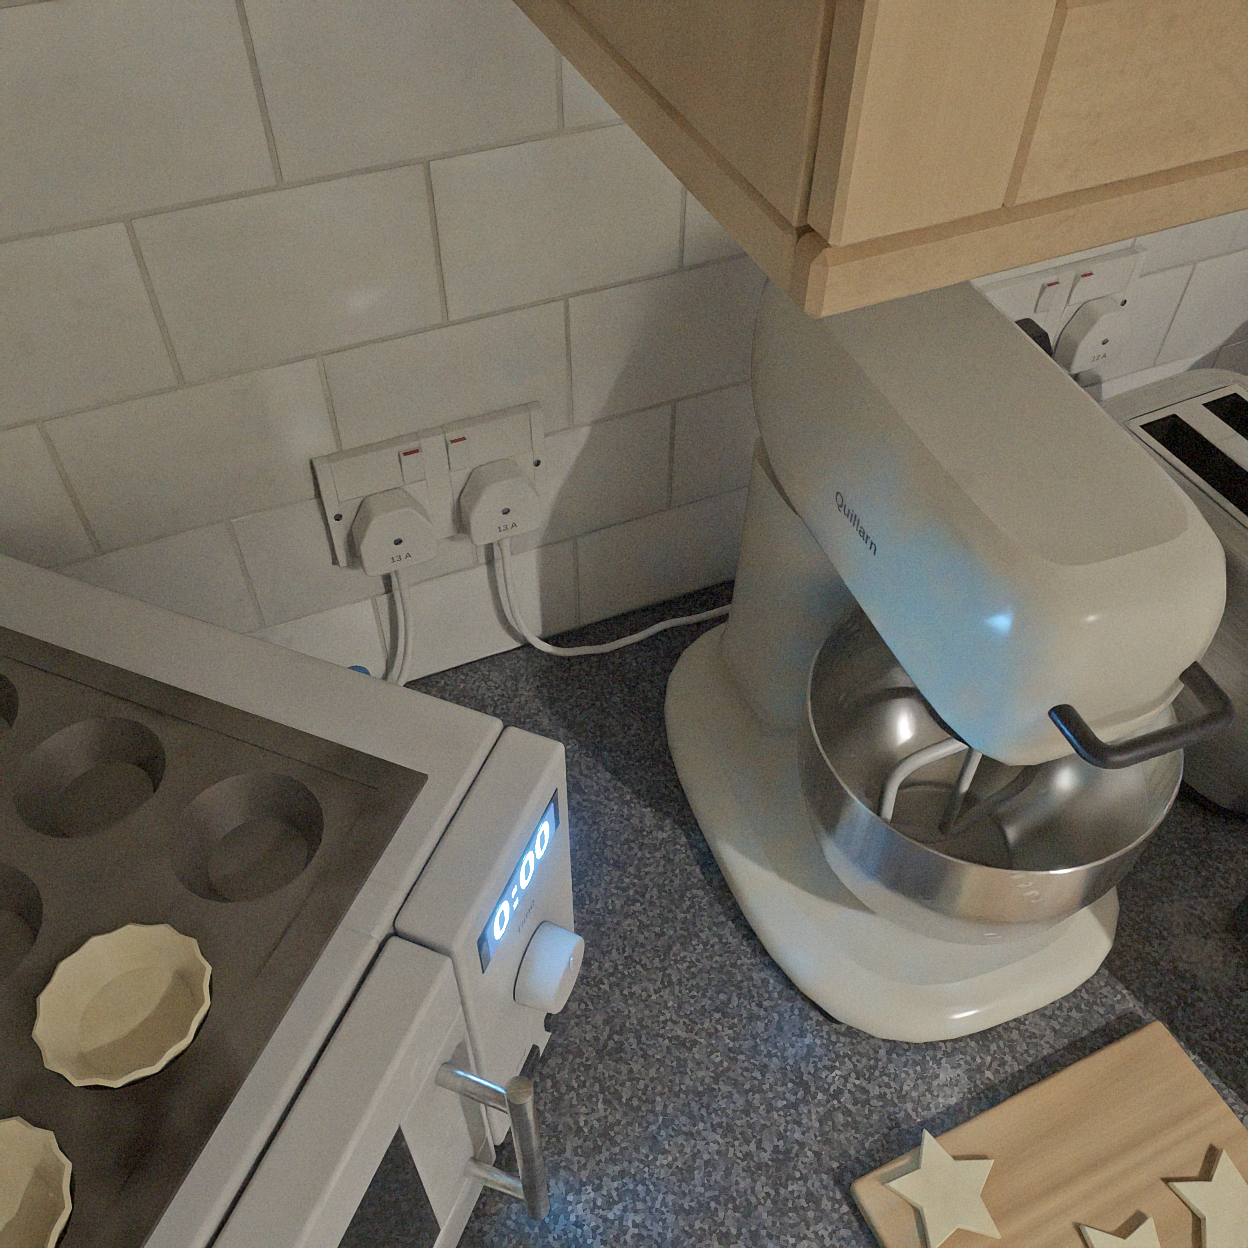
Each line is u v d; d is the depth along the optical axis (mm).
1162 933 760
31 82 512
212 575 742
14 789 495
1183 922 765
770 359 649
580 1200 651
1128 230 398
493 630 888
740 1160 665
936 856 582
